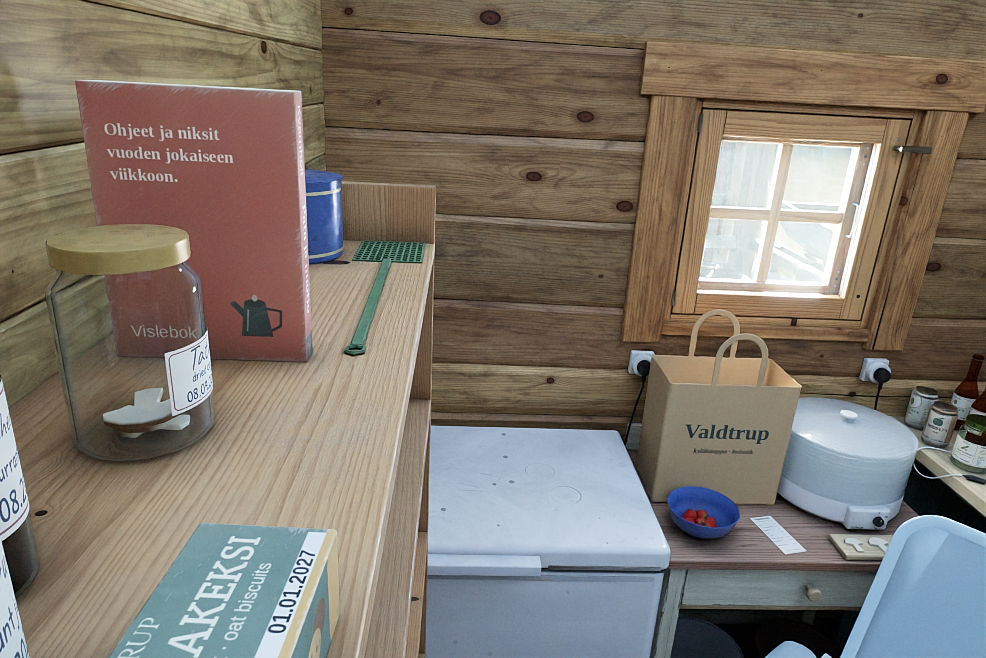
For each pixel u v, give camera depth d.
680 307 1.885
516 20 1.614
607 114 1.699
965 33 1.666
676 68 1.644
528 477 1.665
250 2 1.072
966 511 2.140
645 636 1.513
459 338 1.890
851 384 1.993
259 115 0.549
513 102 1.680
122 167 0.558
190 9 0.840
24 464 0.446
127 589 0.345
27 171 0.535
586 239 1.807
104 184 0.562
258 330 0.612
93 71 0.626
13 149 0.521
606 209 1.783
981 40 1.674
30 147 0.542
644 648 1.526
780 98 1.679
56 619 0.324
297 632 0.259
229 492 0.428
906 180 1.782
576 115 1.697
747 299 1.884
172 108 0.544
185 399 0.459
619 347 1.919
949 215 1.825
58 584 0.345
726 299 1.882
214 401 0.543
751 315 1.902
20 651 0.238
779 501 1.803
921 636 1.399
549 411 1.988
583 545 1.429
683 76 1.651
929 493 2.110
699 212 1.793
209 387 0.485
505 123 1.697
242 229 0.580
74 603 0.334
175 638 0.253
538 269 1.831
